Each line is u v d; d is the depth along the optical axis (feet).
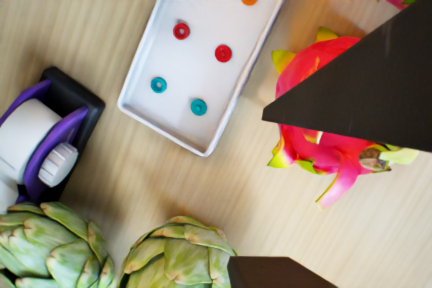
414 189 1.487
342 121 0.198
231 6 1.476
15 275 1.677
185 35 1.525
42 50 1.698
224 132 1.601
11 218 1.530
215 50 1.517
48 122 1.544
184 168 1.671
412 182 1.483
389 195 1.513
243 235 1.679
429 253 1.525
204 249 1.452
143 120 1.613
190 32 1.530
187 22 1.524
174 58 1.565
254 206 1.640
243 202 1.647
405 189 1.494
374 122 0.178
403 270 1.563
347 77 0.198
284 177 1.587
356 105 0.190
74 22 1.638
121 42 1.613
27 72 1.737
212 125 1.590
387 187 1.508
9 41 1.724
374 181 1.514
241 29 1.487
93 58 1.654
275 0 1.438
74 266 1.562
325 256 1.621
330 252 1.613
